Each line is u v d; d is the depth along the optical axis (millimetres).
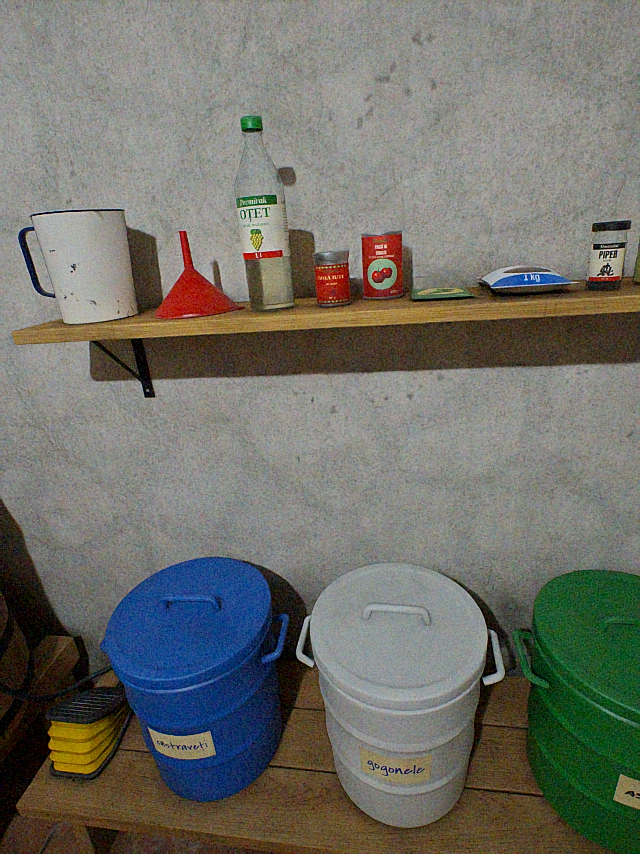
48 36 807
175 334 749
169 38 780
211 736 897
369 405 984
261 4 745
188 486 1135
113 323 783
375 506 1081
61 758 1049
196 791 965
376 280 777
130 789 1025
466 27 718
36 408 1114
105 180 885
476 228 825
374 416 993
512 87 736
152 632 919
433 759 825
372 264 770
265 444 1055
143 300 966
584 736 788
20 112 859
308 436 1031
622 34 692
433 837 901
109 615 1362
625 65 705
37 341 792
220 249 902
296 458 1057
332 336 935
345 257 734
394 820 904
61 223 744
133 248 930
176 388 1035
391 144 792
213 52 779
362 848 894
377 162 807
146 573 1273
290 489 1097
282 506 1117
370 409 988
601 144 747
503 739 1061
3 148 888
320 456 1045
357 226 853
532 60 722
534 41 712
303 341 952
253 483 1107
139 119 836
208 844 1144
